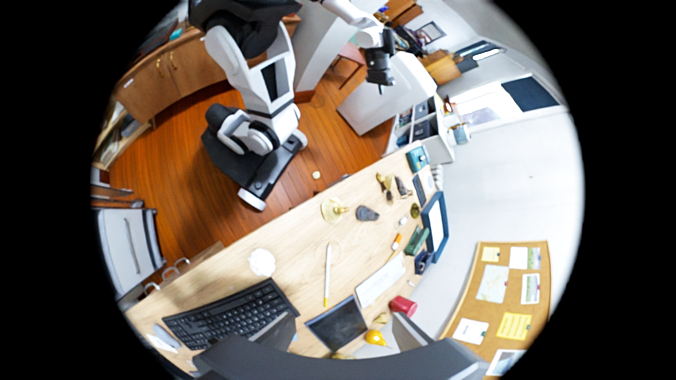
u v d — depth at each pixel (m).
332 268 0.337
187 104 0.571
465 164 0.967
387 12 1.688
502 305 0.146
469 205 0.812
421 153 0.564
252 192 0.745
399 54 0.565
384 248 0.436
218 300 0.179
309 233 0.318
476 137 0.909
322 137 1.206
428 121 1.165
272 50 0.223
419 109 1.368
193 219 0.635
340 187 0.370
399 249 0.478
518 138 0.450
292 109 0.400
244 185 0.725
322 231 0.334
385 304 0.430
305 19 0.413
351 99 1.081
